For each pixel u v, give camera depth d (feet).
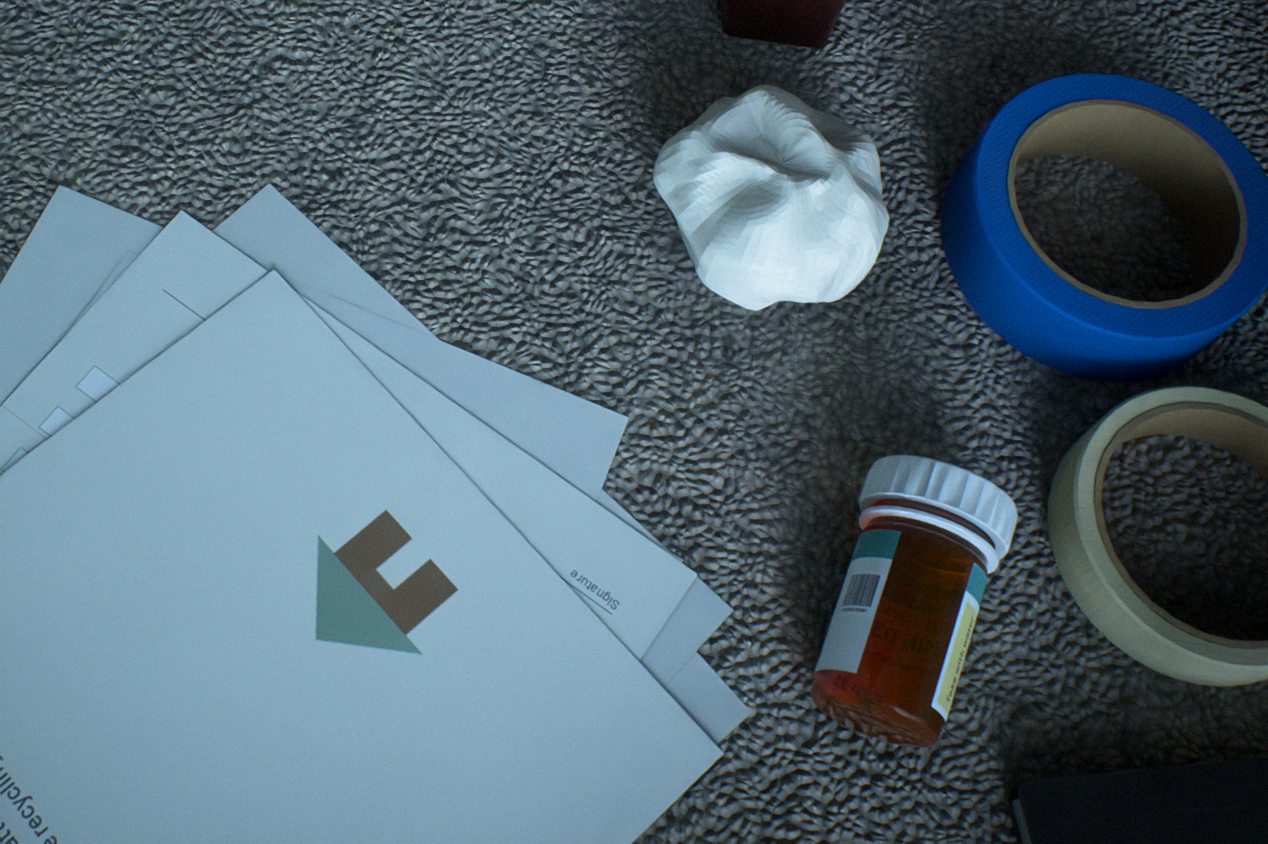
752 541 1.887
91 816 1.730
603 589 1.854
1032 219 2.081
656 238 2.056
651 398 1.961
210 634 1.817
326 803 1.742
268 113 2.123
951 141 2.129
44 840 1.719
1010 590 1.869
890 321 2.014
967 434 1.951
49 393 1.941
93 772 1.750
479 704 1.791
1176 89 2.173
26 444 1.913
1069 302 1.901
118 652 1.806
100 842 1.719
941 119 2.144
